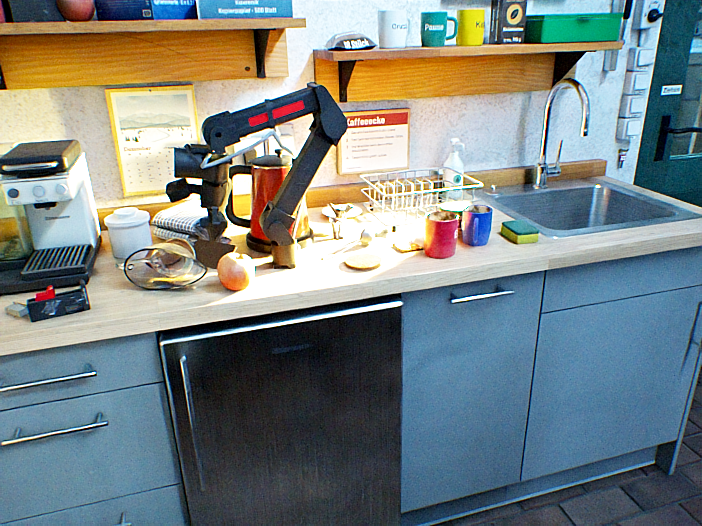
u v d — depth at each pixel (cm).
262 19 129.7
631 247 144.6
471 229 141.8
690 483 189.7
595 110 199.7
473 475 164.3
